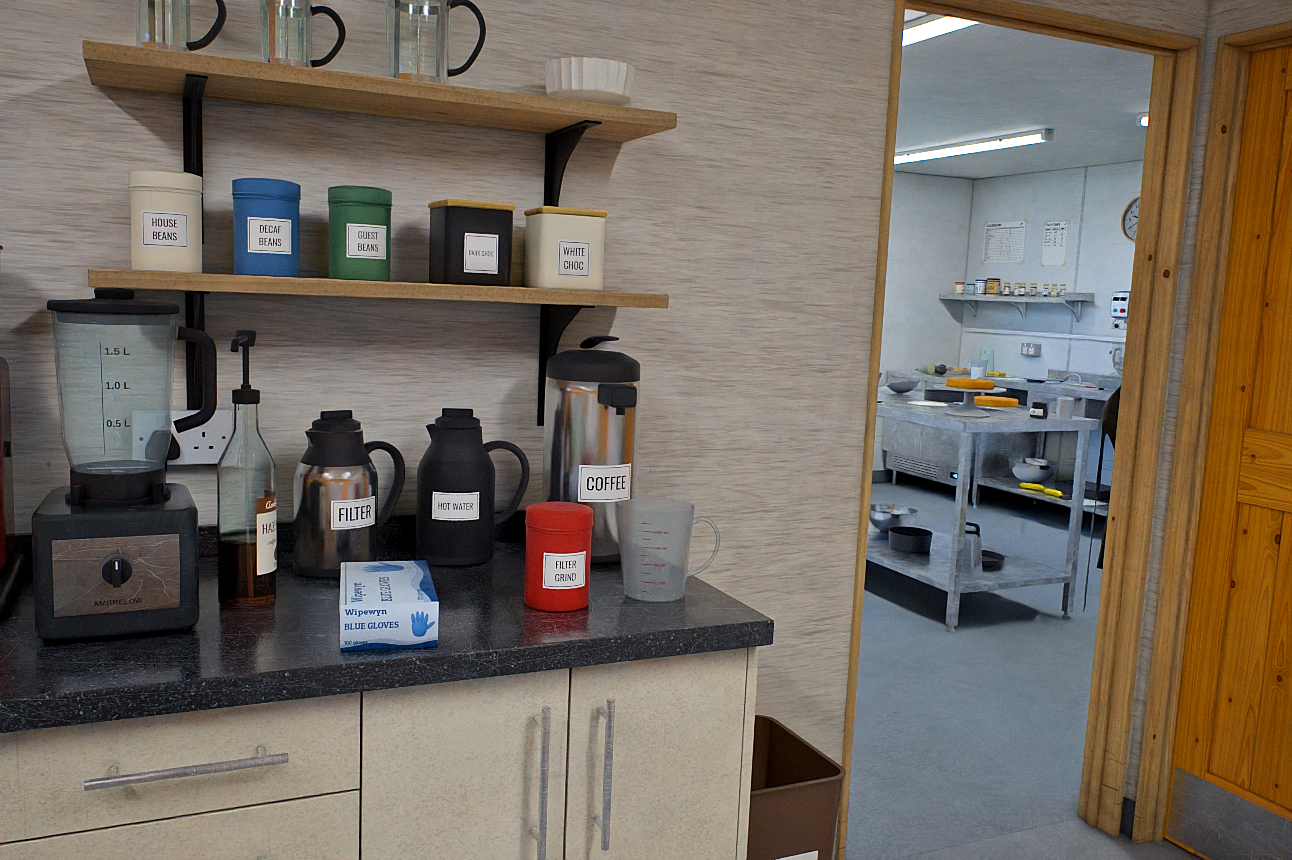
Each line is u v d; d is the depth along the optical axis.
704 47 2.014
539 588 1.524
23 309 1.608
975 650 4.262
